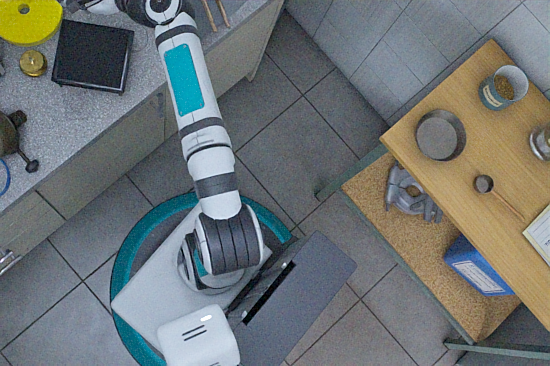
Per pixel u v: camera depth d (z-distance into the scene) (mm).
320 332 2388
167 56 1170
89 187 2039
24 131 1473
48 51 1512
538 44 1638
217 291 1506
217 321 897
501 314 2220
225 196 1098
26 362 2243
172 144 2439
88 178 1940
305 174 2483
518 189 1676
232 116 2487
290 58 2557
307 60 2564
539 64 1682
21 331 2258
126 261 2102
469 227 1641
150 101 1749
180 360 868
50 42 1516
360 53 2360
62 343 2268
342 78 2570
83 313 2294
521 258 1645
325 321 2397
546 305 1632
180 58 1161
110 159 1944
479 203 1656
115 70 1467
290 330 1212
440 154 1662
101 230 2352
